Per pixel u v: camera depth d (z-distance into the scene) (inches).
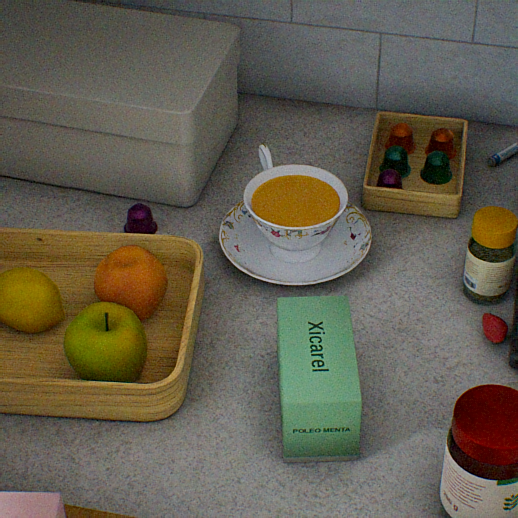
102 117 48.89
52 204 51.27
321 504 39.48
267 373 43.87
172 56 50.83
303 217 46.73
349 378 39.74
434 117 53.89
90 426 42.02
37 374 43.56
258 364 44.21
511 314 46.13
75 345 41.61
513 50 53.07
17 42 51.73
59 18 53.22
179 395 42.04
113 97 48.54
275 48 55.63
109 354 41.40
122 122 48.77
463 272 47.93
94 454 41.08
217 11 55.10
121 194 51.33
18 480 40.27
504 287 46.01
